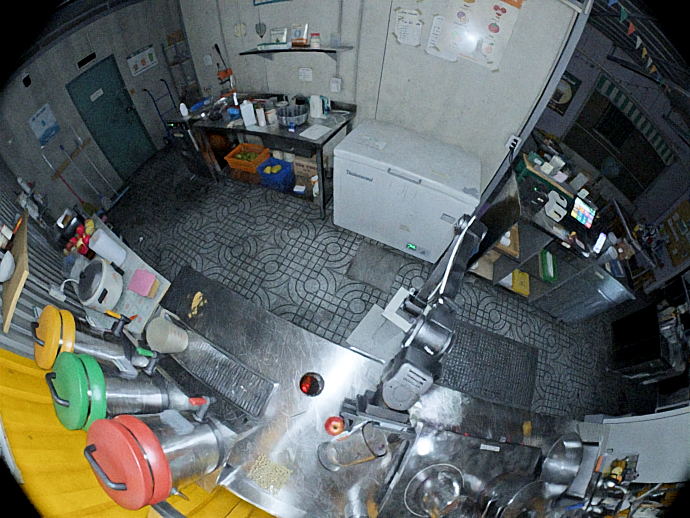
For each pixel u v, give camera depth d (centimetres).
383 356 155.3
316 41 101.1
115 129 175.1
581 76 139.0
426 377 28.3
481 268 183.3
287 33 110.0
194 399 39.1
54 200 118.4
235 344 74.4
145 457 18.9
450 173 127.2
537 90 84.2
